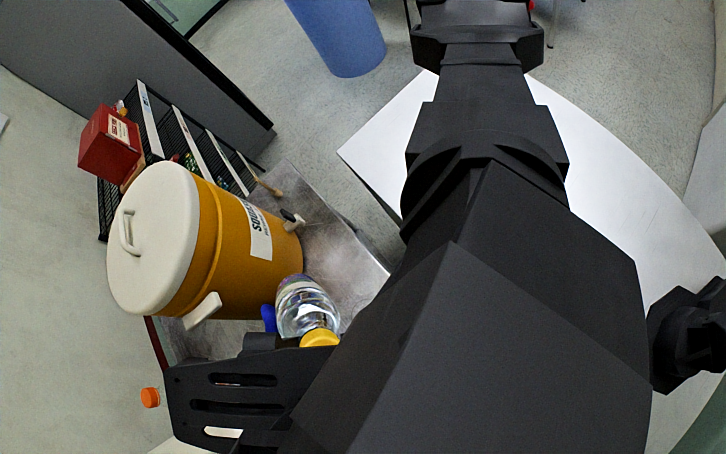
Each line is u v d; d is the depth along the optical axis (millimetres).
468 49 145
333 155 1725
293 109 2029
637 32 1037
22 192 542
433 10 201
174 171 423
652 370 228
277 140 1979
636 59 1018
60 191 699
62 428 256
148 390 379
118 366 484
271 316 513
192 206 384
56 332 404
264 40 2617
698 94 720
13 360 266
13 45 656
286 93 2133
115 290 394
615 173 402
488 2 179
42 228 550
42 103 844
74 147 904
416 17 1877
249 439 55
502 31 146
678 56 832
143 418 424
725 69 427
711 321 128
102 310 566
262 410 116
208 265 396
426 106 95
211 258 404
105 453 286
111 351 499
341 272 604
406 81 1699
